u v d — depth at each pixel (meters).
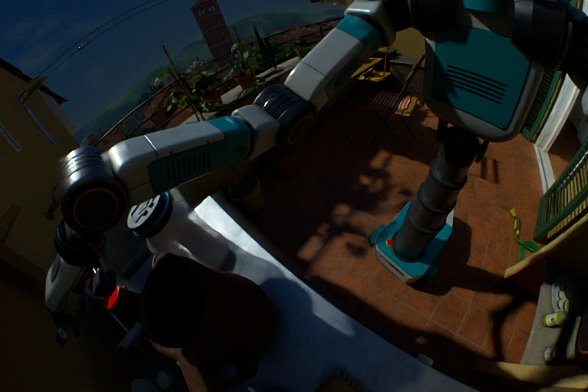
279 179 1.703
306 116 0.304
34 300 0.113
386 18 0.233
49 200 0.318
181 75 0.745
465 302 0.711
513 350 0.395
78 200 0.092
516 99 0.157
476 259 0.828
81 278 0.112
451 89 0.256
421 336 0.696
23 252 0.139
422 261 0.773
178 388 0.190
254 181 1.445
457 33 0.173
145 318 0.133
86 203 0.098
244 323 0.168
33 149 0.292
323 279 1.064
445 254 0.927
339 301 0.956
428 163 1.392
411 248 0.716
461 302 0.722
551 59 0.068
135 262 0.427
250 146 0.270
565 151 0.865
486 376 0.379
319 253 1.179
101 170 0.111
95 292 0.086
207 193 1.459
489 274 0.738
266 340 0.196
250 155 0.289
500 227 0.867
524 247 0.697
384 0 0.212
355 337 0.219
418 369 0.160
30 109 0.294
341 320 0.241
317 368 0.201
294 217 1.405
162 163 0.163
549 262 0.365
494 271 0.732
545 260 0.386
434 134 1.589
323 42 0.271
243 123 0.253
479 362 0.438
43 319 0.110
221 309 0.144
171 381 0.195
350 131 1.908
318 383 0.185
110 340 0.211
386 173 1.444
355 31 0.253
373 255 1.075
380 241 0.905
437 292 0.813
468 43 0.170
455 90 0.251
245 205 1.407
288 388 0.186
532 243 0.682
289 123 0.288
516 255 0.710
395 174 1.414
